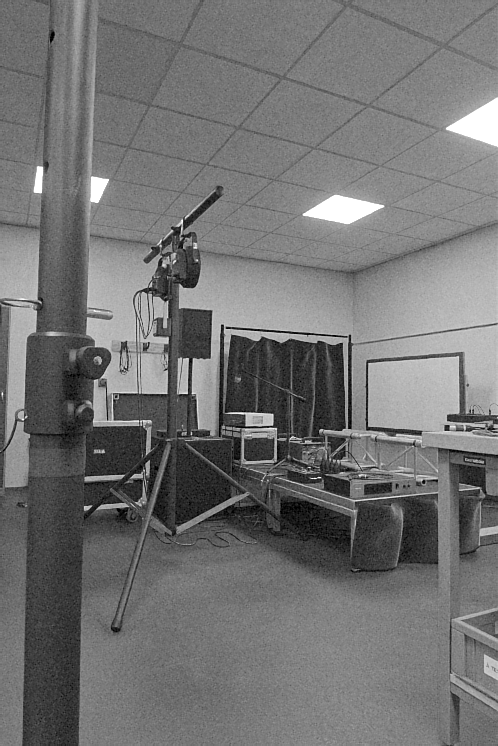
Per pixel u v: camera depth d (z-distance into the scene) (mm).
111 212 4931
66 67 364
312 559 2978
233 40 2521
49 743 337
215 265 6298
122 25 2418
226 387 6289
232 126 3331
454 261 5573
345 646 1927
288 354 6380
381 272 6670
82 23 370
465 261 5437
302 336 6805
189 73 2787
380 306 6666
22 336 5300
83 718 1469
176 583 2567
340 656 1851
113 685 1644
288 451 3882
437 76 2781
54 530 345
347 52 2598
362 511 2730
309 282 6893
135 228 5396
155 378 5902
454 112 3131
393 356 6409
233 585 2550
